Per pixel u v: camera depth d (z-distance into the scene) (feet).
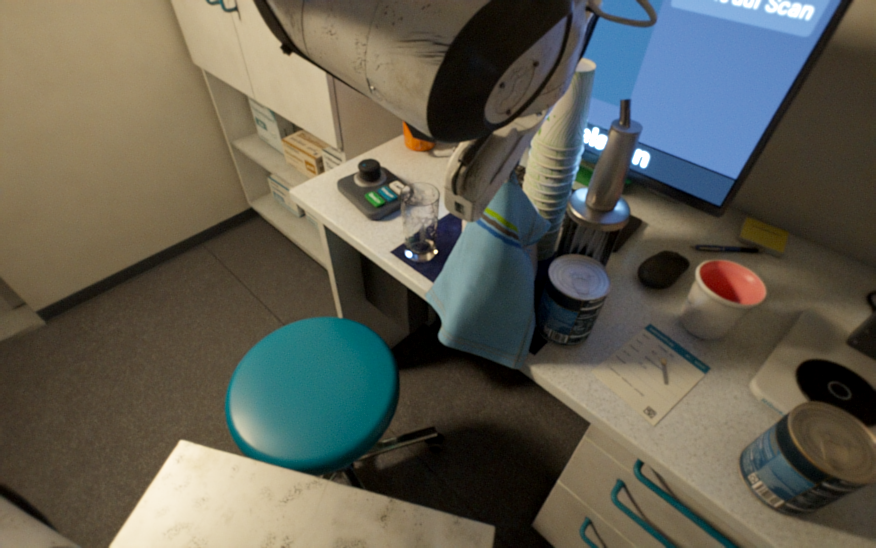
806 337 2.231
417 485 4.137
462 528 1.633
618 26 1.954
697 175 2.045
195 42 4.702
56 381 4.817
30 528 0.598
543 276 2.582
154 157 5.337
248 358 3.077
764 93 1.717
